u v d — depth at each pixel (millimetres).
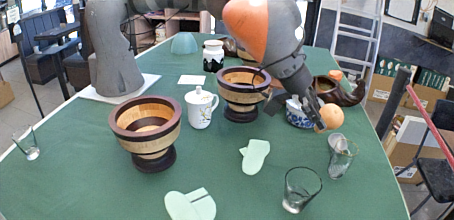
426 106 2430
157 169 549
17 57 3934
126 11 778
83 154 580
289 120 763
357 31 2395
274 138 703
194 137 689
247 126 752
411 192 1337
